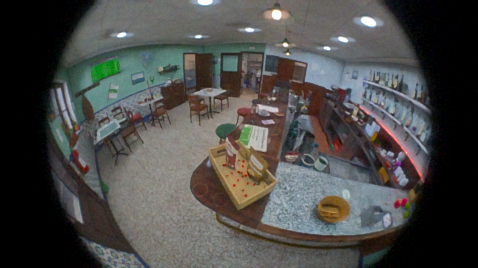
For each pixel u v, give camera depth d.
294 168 0.616
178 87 3.748
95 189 0.601
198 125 2.936
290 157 0.776
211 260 0.650
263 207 0.423
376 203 0.257
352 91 2.113
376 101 1.038
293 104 2.102
